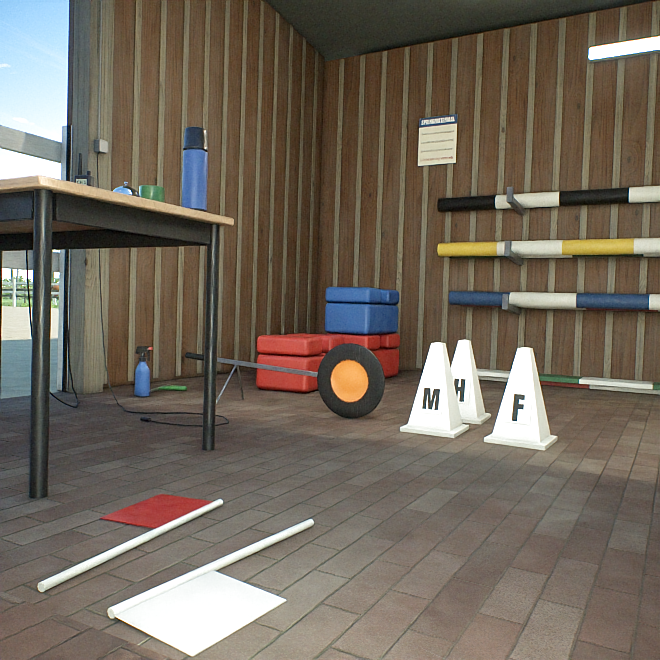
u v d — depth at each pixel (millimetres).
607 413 3024
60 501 1448
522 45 4442
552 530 1359
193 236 1897
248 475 1720
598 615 979
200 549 1192
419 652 857
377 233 4996
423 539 1281
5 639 857
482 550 1232
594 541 1301
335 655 843
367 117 5032
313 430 2377
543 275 4395
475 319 4631
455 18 4484
